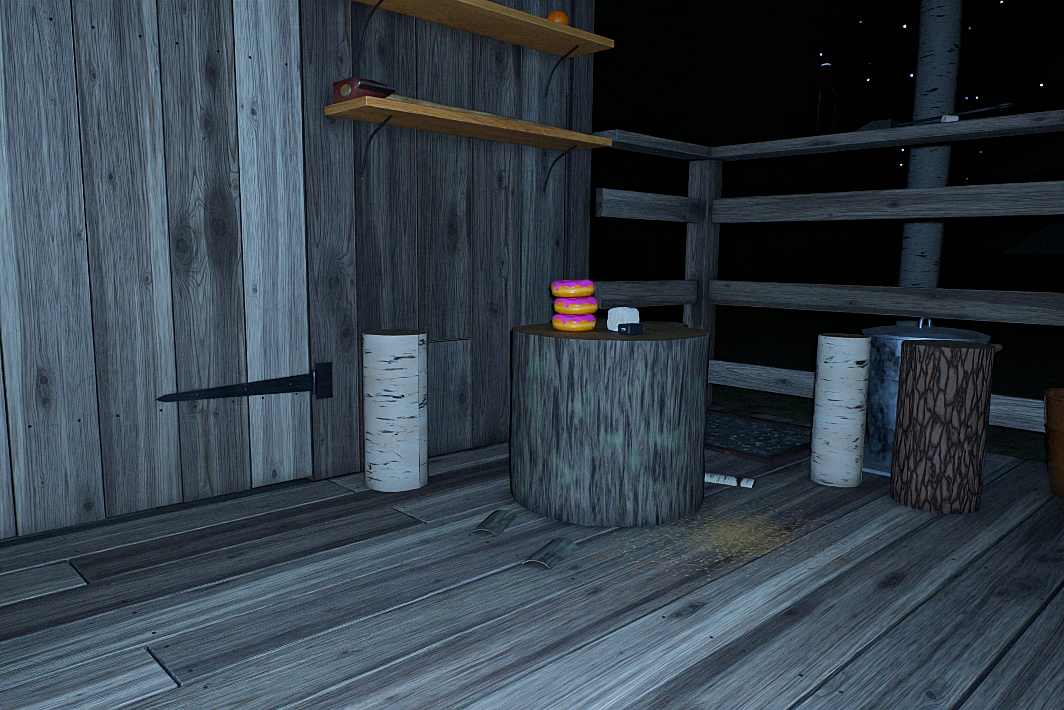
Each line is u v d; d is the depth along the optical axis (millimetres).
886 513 1745
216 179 1686
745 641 1153
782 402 3151
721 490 1917
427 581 1350
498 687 1026
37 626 1171
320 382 1911
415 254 2072
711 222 2855
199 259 1679
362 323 1982
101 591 1294
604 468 1622
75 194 1502
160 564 1411
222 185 1696
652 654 1111
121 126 1545
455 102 2107
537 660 1091
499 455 2207
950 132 2200
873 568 1432
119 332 1584
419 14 1961
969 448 1729
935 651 1130
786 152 2614
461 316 2203
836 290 2534
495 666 1074
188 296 1671
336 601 1268
